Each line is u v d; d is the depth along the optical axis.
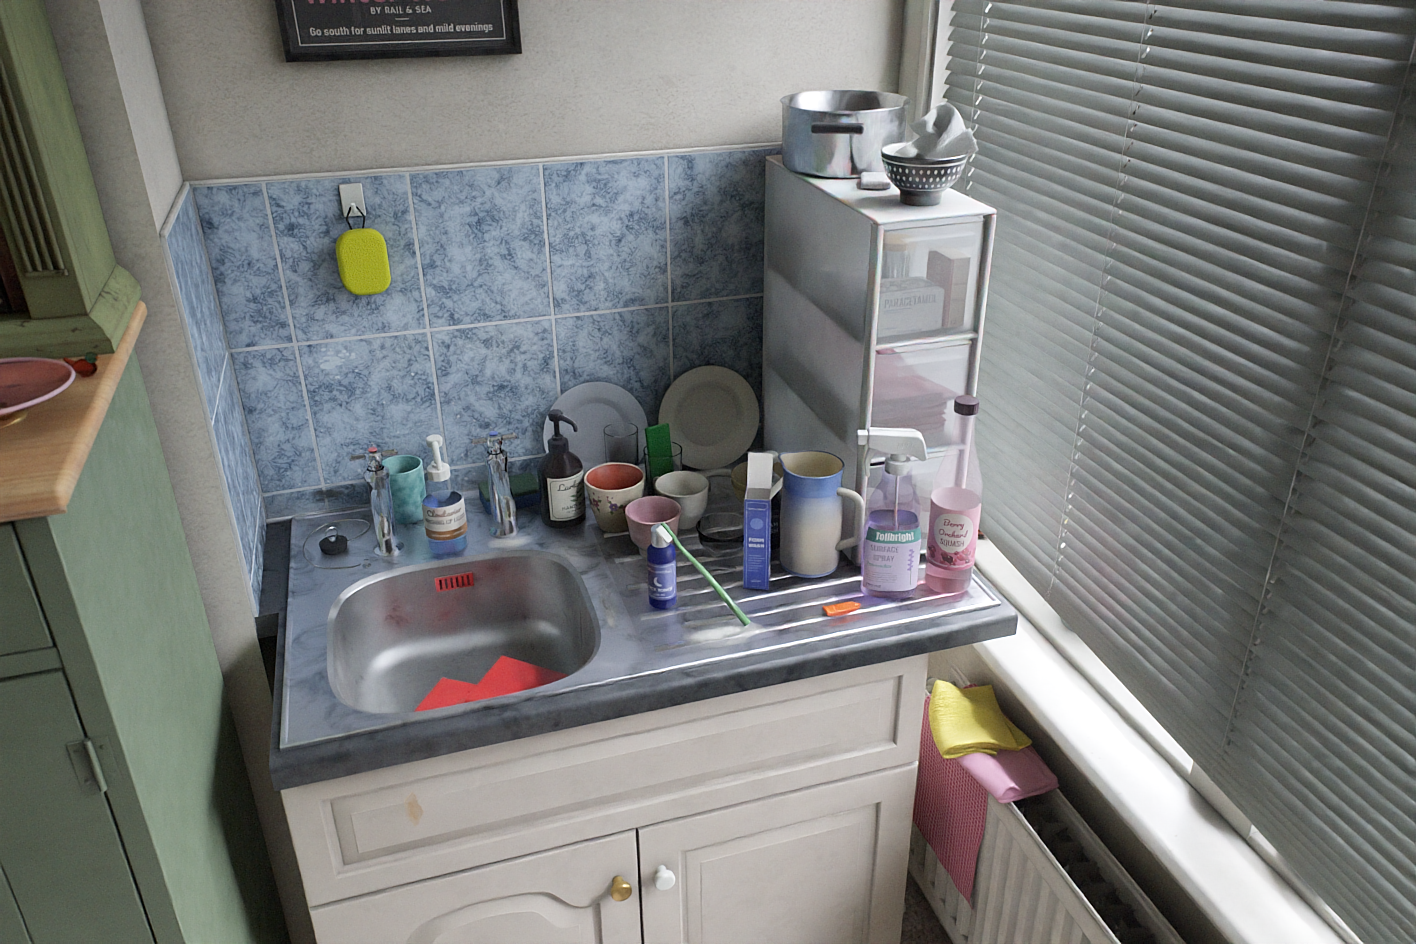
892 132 1.626
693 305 1.885
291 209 1.623
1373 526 1.102
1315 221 1.120
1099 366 1.482
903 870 1.784
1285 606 1.232
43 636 0.979
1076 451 1.570
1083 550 1.584
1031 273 1.612
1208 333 1.280
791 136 1.651
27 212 1.101
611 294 1.830
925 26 1.735
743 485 1.771
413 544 1.752
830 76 1.789
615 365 1.889
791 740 1.580
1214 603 1.345
